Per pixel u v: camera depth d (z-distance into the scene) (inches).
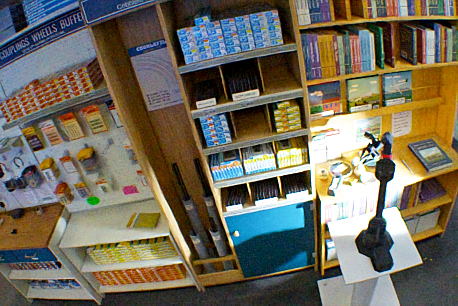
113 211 87.09
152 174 68.91
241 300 86.12
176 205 82.98
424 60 60.09
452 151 71.52
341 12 57.02
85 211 89.62
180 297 90.65
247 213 73.12
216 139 62.31
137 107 67.13
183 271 91.03
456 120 117.50
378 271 54.16
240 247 79.84
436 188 79.17
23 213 87.16
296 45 51.99
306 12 54.57
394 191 73.89
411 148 75.29
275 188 70.96
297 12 54.50
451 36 56.21
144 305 89.85
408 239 58.19
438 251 80.43
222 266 93.21
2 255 76.65
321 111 73.11
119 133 74.80
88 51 62.57
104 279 90.98
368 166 75.46
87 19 46.25
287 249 81.57
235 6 60.42
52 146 73.47
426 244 84.17
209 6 59.91
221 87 64.25
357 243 61.02
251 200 72.51
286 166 67.32
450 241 81.52
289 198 71.50
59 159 75.02
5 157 75.92
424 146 74.31
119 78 58.78
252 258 82.76
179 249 80.69
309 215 74.85
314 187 69.96
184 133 76.75
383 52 59.13
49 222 80.70
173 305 88.51
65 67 63.96
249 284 90.28
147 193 85.69
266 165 68.05
